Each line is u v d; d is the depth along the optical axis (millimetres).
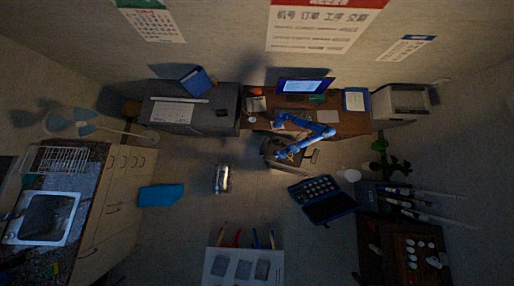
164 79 1661
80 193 1270
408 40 1023
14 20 1000
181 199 2110
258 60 1293
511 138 1132
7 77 1166
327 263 1941
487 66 1248
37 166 1323
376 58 1210
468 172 1343
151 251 1958
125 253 1717
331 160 2255
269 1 814
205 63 1364
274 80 1599
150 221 2041
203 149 2280
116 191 1541
